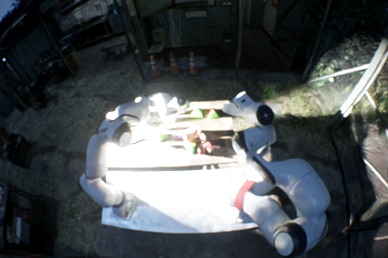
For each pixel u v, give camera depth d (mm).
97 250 1361
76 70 3928
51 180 1940
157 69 2810
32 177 1987
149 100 806
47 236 1379
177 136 1196
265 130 500
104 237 1467
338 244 992
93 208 1681
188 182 986
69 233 1460
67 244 1355
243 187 562
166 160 1100
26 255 523
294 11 1858
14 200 1073
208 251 1342
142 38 2850
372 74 800
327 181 1505
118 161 1132
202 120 1251
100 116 2560
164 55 3382
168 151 1136
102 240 1443
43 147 2368
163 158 1110
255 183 569
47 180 1938
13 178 1914
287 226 289
